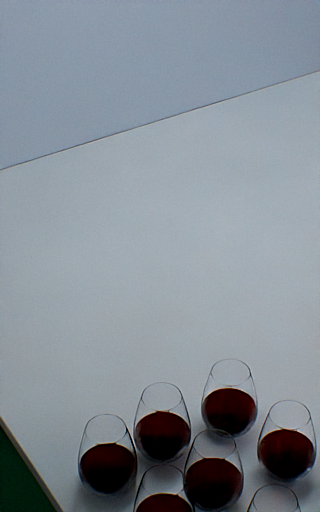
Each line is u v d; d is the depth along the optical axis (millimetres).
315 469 1911
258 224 2442
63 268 2332
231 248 2378
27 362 2117
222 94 2832
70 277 2309
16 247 2387
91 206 2498
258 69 2848
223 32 2730
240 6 2715
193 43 2702
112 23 2557
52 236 2416
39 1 2435
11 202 2513
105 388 2063
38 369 2103
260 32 2788
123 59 2624
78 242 2399
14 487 2595
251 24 2761
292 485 1885
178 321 2203
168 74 2713
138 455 1938
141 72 2670
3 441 2704
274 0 2758
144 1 2570
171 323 2198
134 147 2680
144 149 2673
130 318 2211
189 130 2736
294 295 2260
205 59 2746
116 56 2610
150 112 2746
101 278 2306
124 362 2115
